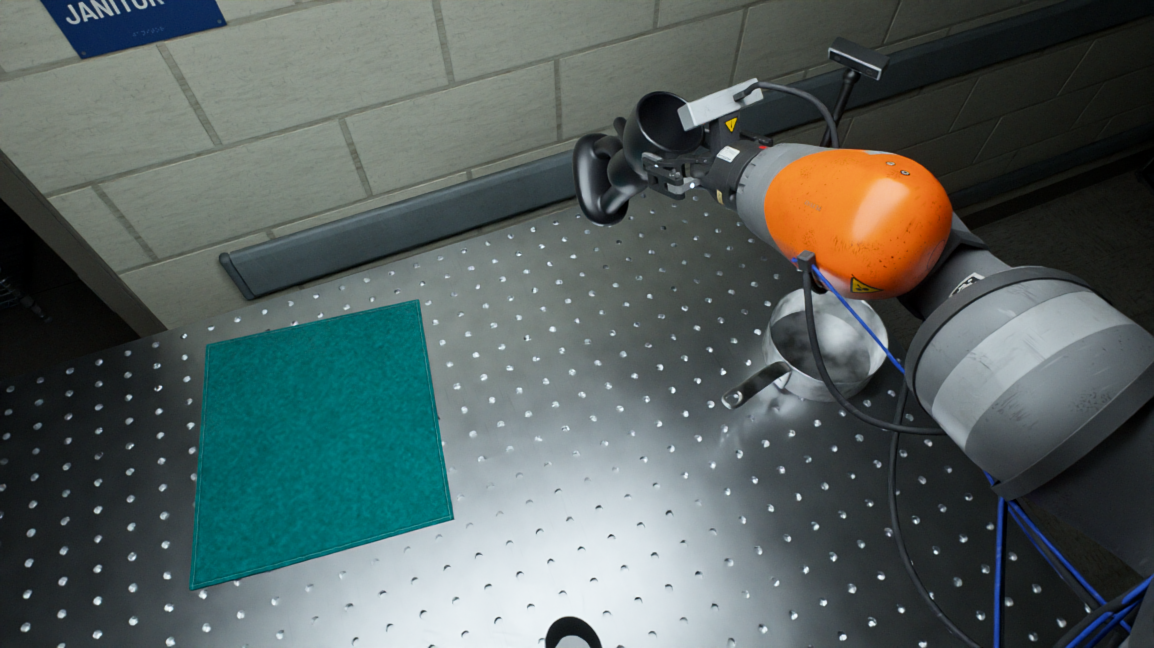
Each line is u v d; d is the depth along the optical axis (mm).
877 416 1176
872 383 1212
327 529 1082
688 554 1053
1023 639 976
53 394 1236
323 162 1246
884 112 1803
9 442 1184
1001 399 436
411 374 1238
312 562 1058
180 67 1019
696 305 1315
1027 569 1029
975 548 1048
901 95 1774
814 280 622
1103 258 2504
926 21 1588
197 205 1213
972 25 1665
